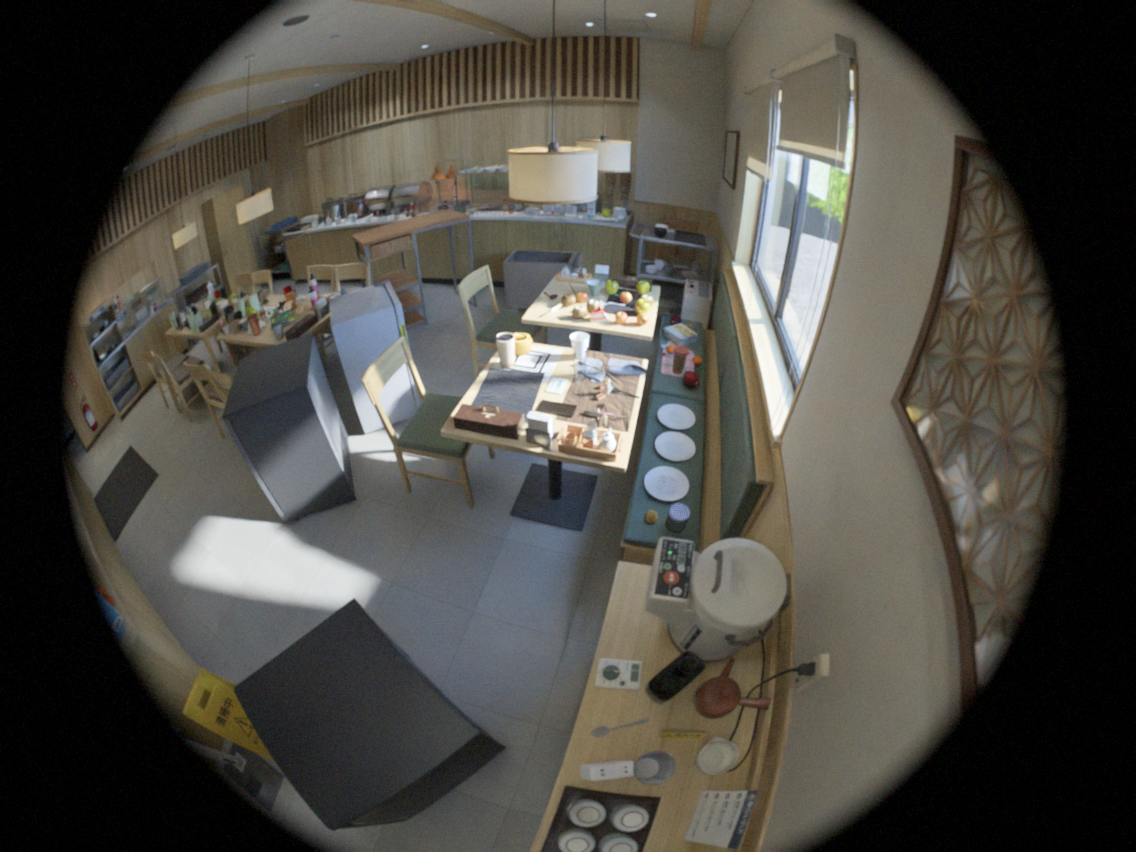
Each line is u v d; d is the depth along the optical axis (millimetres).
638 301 2435
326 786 598
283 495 1965
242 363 1902
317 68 2316
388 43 2359
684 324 2991
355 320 2227
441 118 3923
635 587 1019
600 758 662
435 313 4100
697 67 2949
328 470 2038
